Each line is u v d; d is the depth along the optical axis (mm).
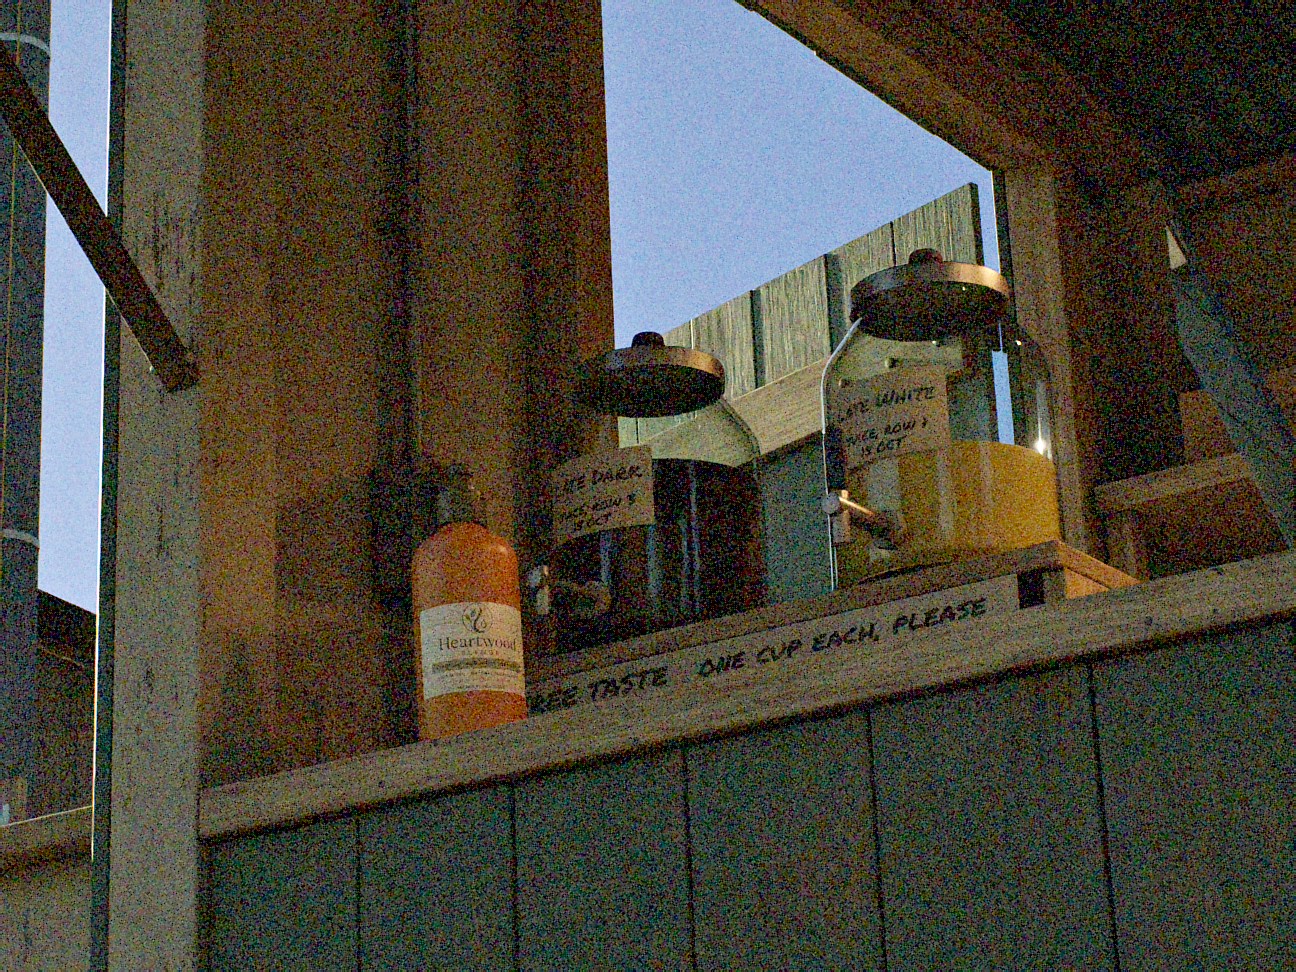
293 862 2174
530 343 2875
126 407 2379
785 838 1938
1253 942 1735
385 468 2620
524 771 2061
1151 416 4016
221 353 2367
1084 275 4032
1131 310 4076
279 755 2445
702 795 1983
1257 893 1741
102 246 2296
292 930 2158
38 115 2256
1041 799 1837
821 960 1899
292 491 2535
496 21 2963
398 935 2100
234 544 2328
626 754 2026
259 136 2469
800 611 2337
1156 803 1793
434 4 2879
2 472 6984
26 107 2251
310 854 2167
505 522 2784
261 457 2379
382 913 2113
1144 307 4065
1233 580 1787
